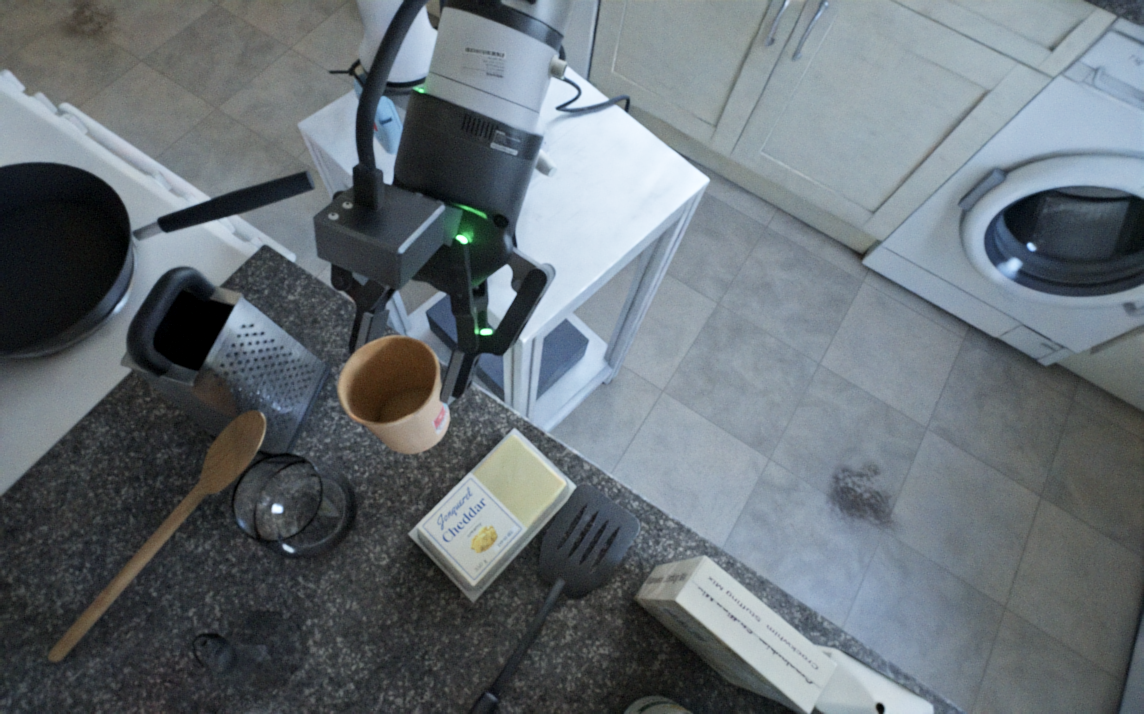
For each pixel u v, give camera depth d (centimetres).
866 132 146.3
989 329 173.6
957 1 114.9
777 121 158.1
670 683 55.1
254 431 49.3
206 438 60.6
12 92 77.7
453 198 30.4
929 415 165.9
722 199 188.9
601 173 84.9
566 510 59.0
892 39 125.9
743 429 160.7
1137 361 152.1
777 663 41.7
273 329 52.1
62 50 193.5
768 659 41.7
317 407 62.5
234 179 179.5
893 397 167.2
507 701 53.7
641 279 110.9
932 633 144.5
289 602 55.5
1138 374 154.8
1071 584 151.2
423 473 60.7
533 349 81.5
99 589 54.8
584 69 178.8
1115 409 170.5
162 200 72.8
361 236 24.5
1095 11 104.0
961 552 152.3
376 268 25.3
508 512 55.9
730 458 157.5
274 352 53.2
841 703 43.6
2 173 67.2
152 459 59.4
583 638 56.0
